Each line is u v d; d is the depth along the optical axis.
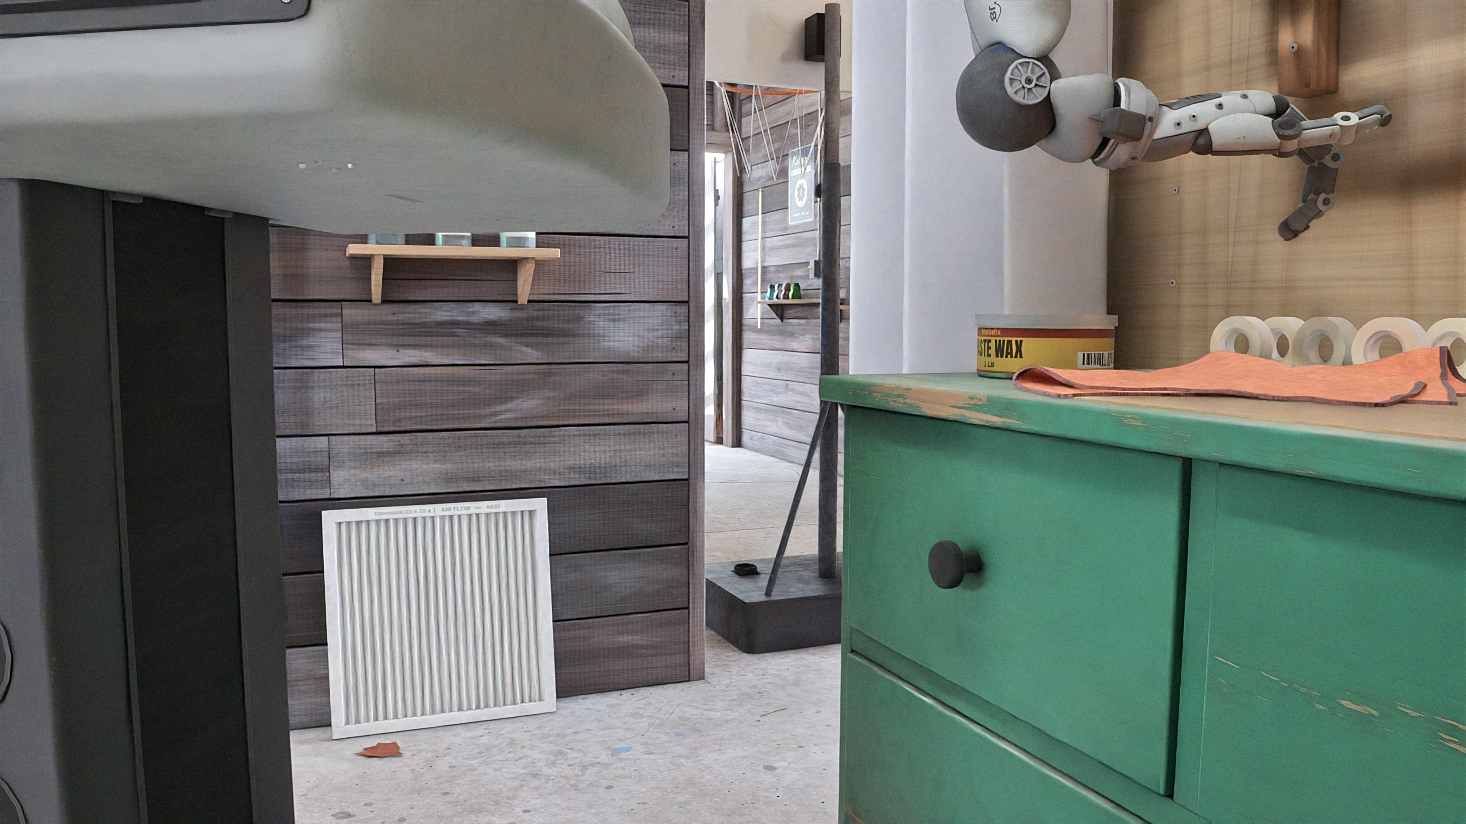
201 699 0.671
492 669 2.447
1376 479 0.451
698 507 2.671
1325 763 0.493
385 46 0.361
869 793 0.908
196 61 0.351
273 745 0.760
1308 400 0.637
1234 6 1.070
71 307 0.551
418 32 0.374
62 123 0.370
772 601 2.930
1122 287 1.239
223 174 0.506
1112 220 1.249
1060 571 0.670
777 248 6.919
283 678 0.775
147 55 0.352
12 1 0.354
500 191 0.584
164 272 0.629
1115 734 0.627
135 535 0.605
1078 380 0.745
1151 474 0.595
